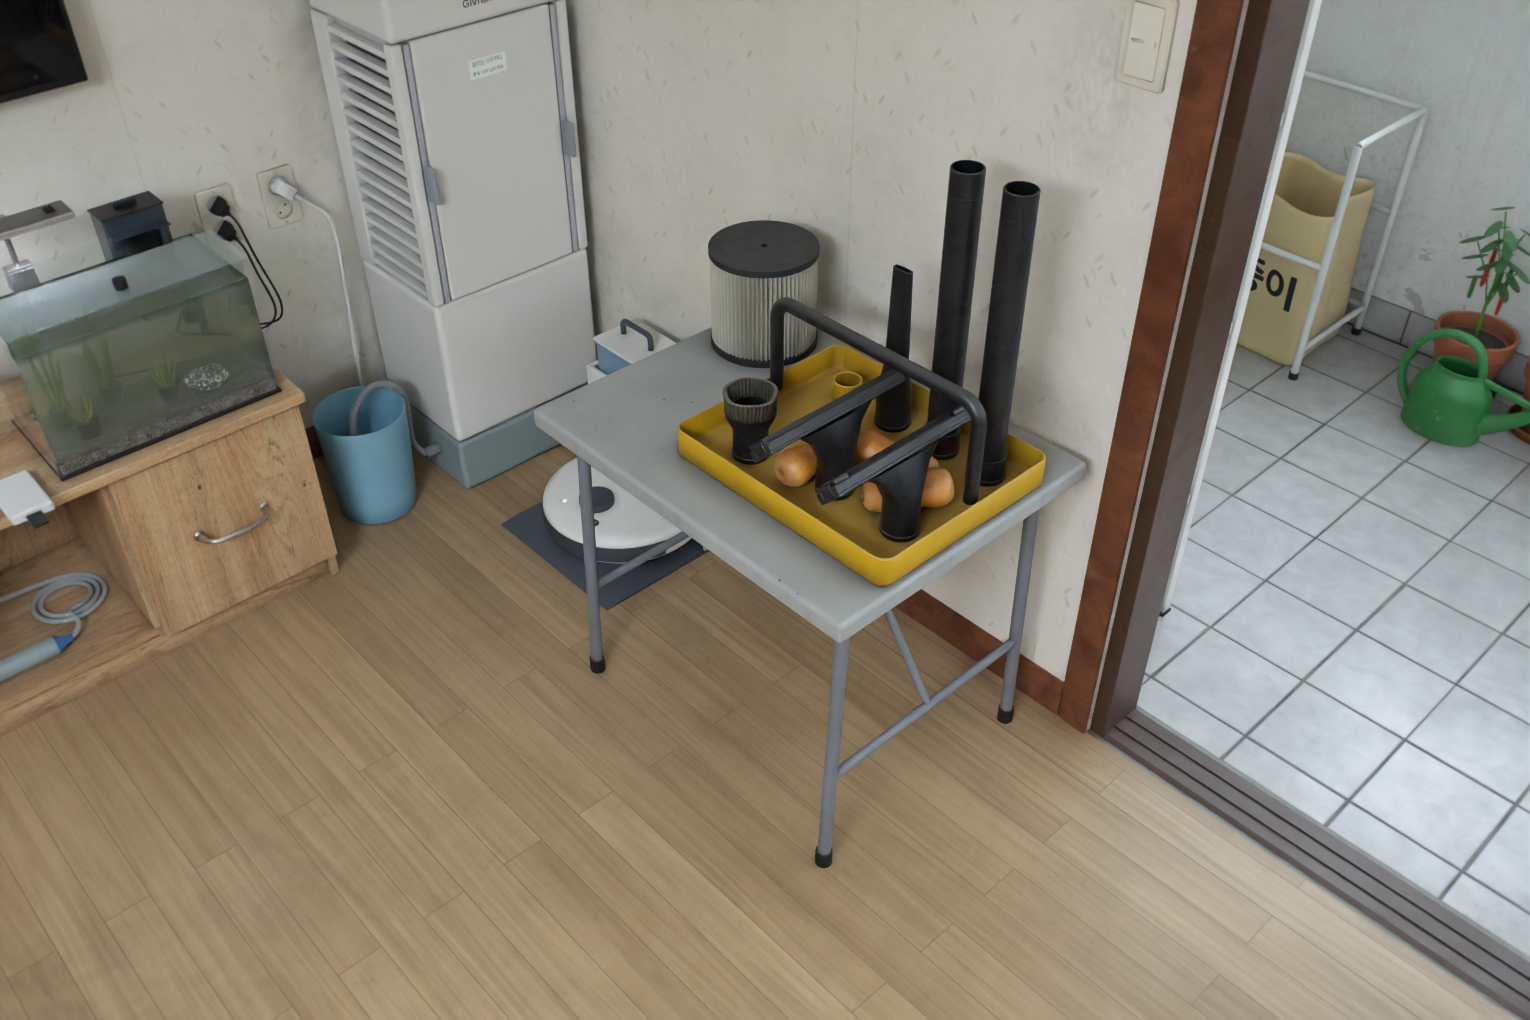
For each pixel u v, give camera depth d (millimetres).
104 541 2487
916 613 2597
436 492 2935
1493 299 3176
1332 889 2113
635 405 2161
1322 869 2136
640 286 2838
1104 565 2155
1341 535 2807
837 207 2272
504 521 2855
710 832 2211
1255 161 1731
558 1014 1953
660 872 2149
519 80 2535
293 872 2150
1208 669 2501
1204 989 1979
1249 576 2706
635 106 2575
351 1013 1955
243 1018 1948
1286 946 2035
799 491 1971
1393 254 3314
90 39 2308
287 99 2605
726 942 2047
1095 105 1800
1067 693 2363
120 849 2186
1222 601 2648
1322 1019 1939
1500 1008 1950
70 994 1978
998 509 1926
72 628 2486
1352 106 3230
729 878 2139
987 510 1905
